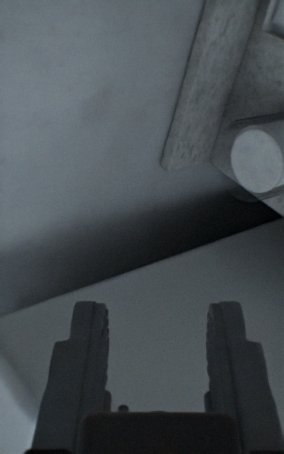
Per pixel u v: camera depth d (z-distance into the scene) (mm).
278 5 520
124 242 685
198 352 504
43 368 454
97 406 172
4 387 443
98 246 658
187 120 605
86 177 584
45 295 647
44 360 460
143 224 689
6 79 464
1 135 491
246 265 620
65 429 162
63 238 613
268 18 526
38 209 566
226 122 640
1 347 461
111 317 514
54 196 570
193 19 556
